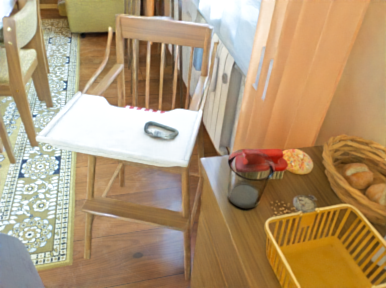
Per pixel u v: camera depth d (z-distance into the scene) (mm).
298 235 557
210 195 733
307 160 734
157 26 1168
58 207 1638
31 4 1743
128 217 1194
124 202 1247
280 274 498
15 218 1570
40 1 3936
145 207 1235
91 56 3032
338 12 659
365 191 686
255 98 1059
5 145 1768
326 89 757
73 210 1631
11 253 181
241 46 1213
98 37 3396
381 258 500
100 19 3237
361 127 880
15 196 1675
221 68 1606
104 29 3307
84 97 1036
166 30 1171
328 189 695
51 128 895
